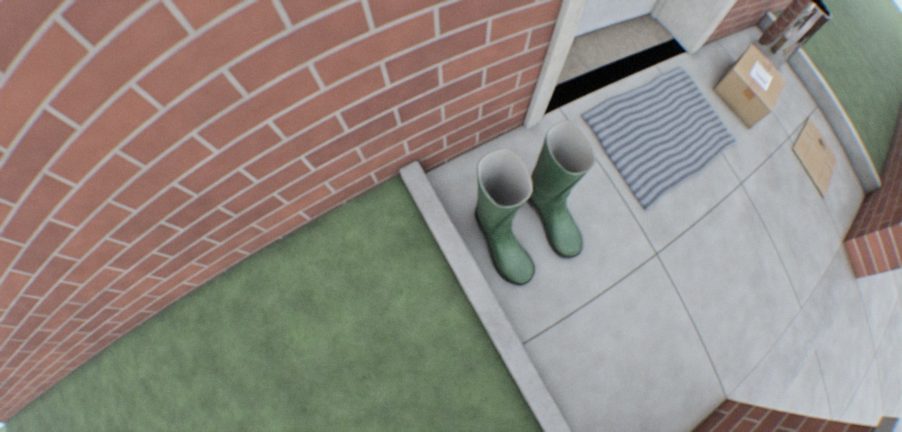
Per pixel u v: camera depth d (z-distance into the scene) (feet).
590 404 2.927
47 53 0.624
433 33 1.834
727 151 3.598
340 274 3.081
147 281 2.370
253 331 2.950
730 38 4.169
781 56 3.651
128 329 2.861
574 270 3.286
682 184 3.493
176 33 1.001
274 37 1.324
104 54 0.834
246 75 1.417
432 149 3.193
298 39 1.411
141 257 2.057
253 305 3.017
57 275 1.498
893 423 0.712
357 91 1.974
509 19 2.006
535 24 2.166
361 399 2.777
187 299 3.039
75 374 2.753
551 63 2.648
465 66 2.276
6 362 1.544
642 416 2.853
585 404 2.930
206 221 2.230
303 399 2.777
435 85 2.317
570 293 3.228
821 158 3.523
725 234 3.315
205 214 2.154
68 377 2.732
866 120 3.501
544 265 3.310
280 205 2.649
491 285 3.277
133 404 2.700
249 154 1.922
